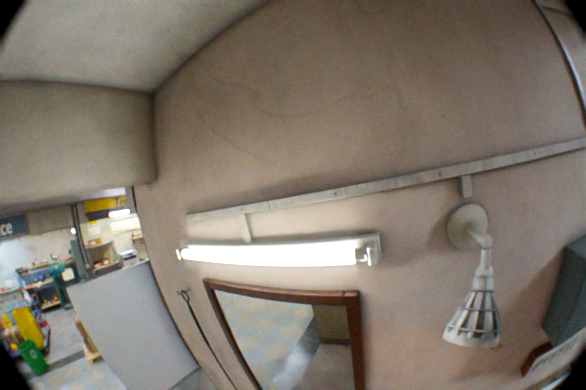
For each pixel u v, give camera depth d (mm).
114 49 315
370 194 342
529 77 150
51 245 2434
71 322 1677
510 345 182
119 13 215
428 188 294
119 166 507
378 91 311
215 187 506
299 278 425
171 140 588
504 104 200
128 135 544
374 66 306
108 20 211
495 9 142
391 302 338
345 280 379
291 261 361
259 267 472
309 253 352
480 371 216
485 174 241
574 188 112
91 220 2141
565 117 109
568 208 126
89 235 2753
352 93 332
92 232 2841
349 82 331
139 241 3976
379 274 347
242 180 462
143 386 531
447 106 259
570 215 121
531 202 189
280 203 410
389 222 331
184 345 928
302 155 390
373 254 292
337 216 373
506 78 184
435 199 290
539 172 174
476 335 129
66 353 843
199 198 542
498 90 201
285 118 397
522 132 188
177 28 372
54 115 263
